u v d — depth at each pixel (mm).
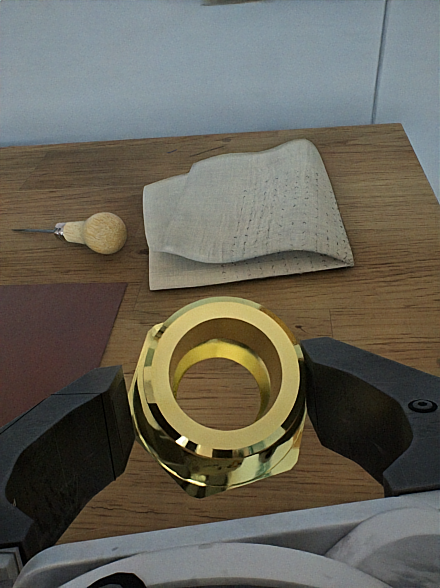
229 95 527
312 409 137
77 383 134
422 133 540
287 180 379
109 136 572
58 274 368
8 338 319
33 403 277
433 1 451
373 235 365
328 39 480
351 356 126
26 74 528
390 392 101
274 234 334
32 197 464
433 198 394
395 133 489
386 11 461
